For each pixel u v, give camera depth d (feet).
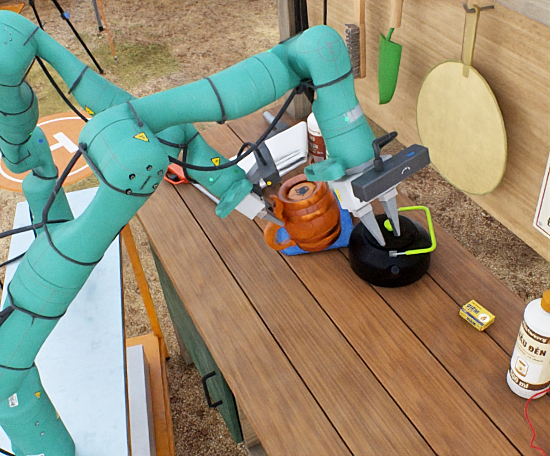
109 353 4.358
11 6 17.028
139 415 5.994
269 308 4.315
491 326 4.031
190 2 16.043
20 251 5.256
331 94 2.929
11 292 2.842
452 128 3.852
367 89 4.920
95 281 4.910
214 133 6.044
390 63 4.098
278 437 3.568
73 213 5.586
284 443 3.536
